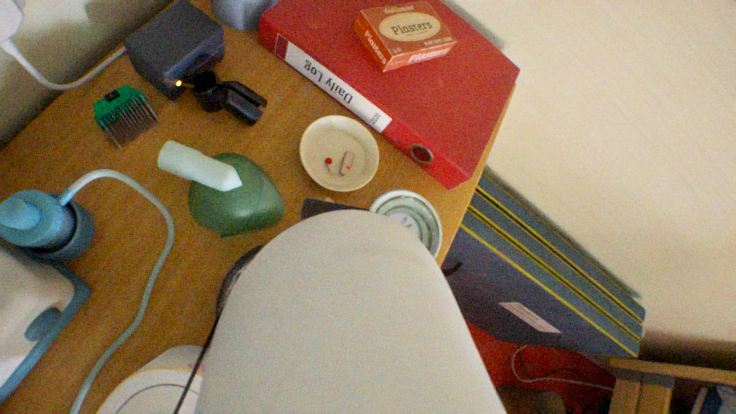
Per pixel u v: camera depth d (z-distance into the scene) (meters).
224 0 0.367
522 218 0.791
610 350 0.860
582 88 0.517
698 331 0.871
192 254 0.327
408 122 0.392
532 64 0.534
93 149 0.319
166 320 0.303
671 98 0.443
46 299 0.215
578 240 0.848
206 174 0.291
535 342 1.135
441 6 0.491
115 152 0.326
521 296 0.866
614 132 0.546
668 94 0.441
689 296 0.772
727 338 0.819
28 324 0.209
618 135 0.546
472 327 1.352
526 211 0.801
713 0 0.326
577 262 0.818
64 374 0.260
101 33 0.345
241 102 0.346
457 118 0.423
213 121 0.371
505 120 0.667
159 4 0.401
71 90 0.325
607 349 0.865
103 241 0.301
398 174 0.429
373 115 0.408
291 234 0.060
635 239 0.724
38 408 0.245
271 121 0.394
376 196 0.411
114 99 0.332
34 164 0.295
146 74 0.336
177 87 0.346
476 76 0.464
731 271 0.628
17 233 0.209
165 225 0.326
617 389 1.082
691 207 0.568
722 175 0.484
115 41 0.373
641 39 0.406
